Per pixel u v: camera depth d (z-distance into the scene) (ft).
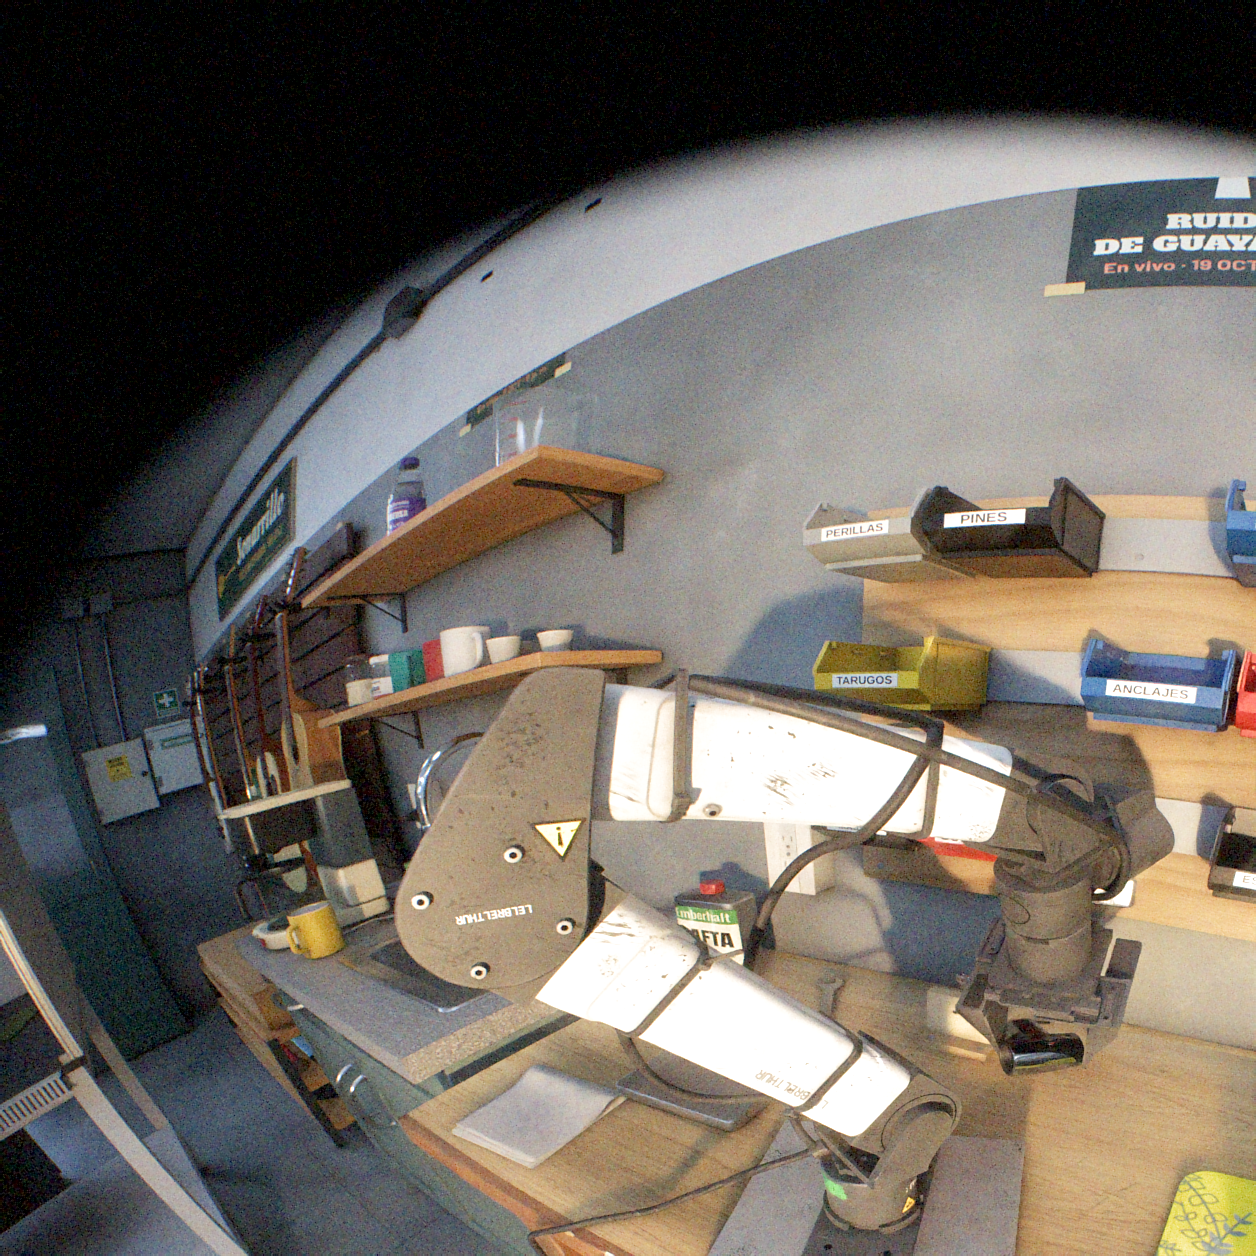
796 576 1.917
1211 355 1.058
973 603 1.764
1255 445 1.225
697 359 1.373
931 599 1.794
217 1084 5.066
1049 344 1.153
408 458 1.558
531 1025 2.246
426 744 3.192
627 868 3.084
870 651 1.792
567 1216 1.412
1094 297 0.995
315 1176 4.232
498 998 2.172
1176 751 1.846
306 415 1.675
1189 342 1.044
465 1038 1.975
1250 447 1.234
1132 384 1.193
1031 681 1.844
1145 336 1.063
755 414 1.517
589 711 0.518
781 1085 1.025
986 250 0.917
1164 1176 1.736
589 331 1.291
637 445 1.681
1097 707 1.495
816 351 1.301
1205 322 0.979
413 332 1.251
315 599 2.047
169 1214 2.647
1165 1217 1.592
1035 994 1.472
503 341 1.328
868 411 1.443
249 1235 3.424
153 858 5.113
